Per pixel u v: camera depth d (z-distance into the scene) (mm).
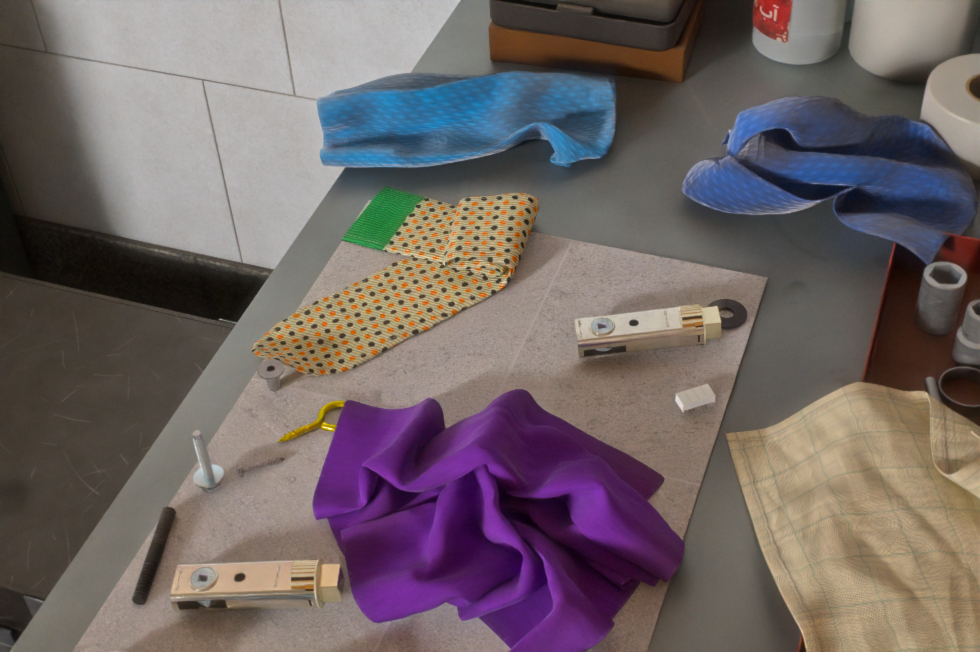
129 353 1672
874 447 754
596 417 818
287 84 1619
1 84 1783
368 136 1025
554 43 1066
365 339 869
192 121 1711
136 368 1654
